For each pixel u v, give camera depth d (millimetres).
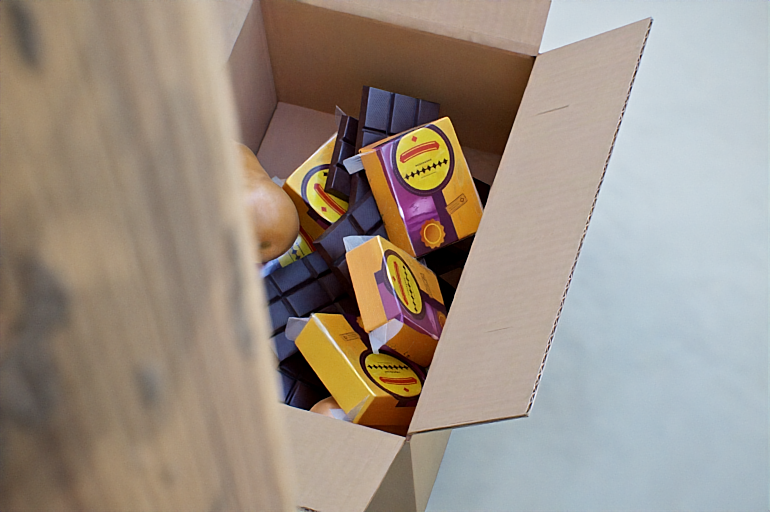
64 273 152
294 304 1669
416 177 1653
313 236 1702
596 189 1497
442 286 1737
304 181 1687
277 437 225
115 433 175
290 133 1831
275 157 1819
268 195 1639
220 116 180
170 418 187
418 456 1550
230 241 186
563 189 1528
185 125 166
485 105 1751
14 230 143
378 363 1612
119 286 164
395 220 1653
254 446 217
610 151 1515
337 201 1690
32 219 144
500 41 1671
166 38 156
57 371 161
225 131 186
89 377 165
